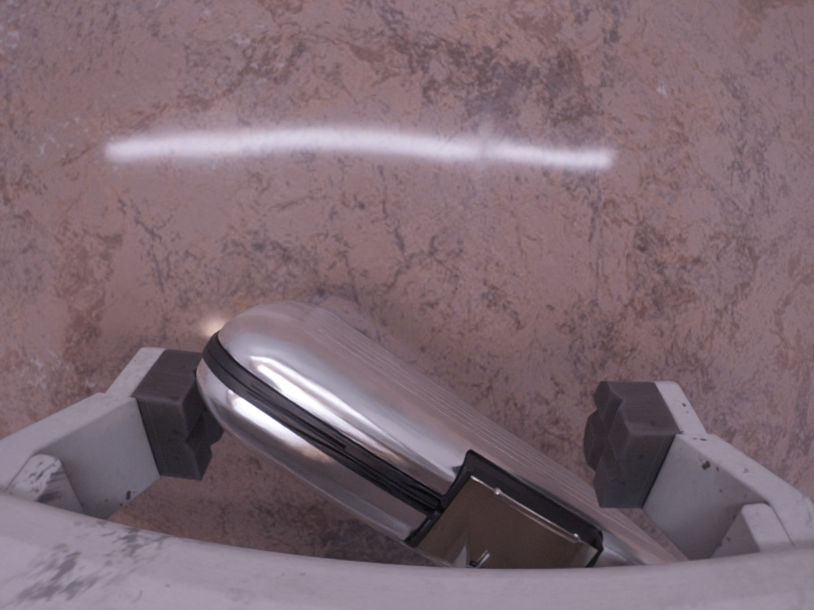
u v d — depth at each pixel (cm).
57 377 13.8
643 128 15.2
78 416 7.1
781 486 6.4
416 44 14.4
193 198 14.0
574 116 15.0
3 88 13.1
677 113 15.3
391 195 14.6
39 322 13.7
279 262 14.4
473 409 13.8
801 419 16.5
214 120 14.0
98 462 7.4
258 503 14.6
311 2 14.0
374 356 10.5
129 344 14.1
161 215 14.0
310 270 14.5
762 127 15.7
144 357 8.8
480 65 14.6
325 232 14.5
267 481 14.6
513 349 15.1
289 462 7.1
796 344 16.3
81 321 13.9
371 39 14.3
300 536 14.8
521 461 9.4
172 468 8.6
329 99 14.3
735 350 16.0
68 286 13.8
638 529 10.8
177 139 13.9
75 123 13.5
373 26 14.3
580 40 14.9
